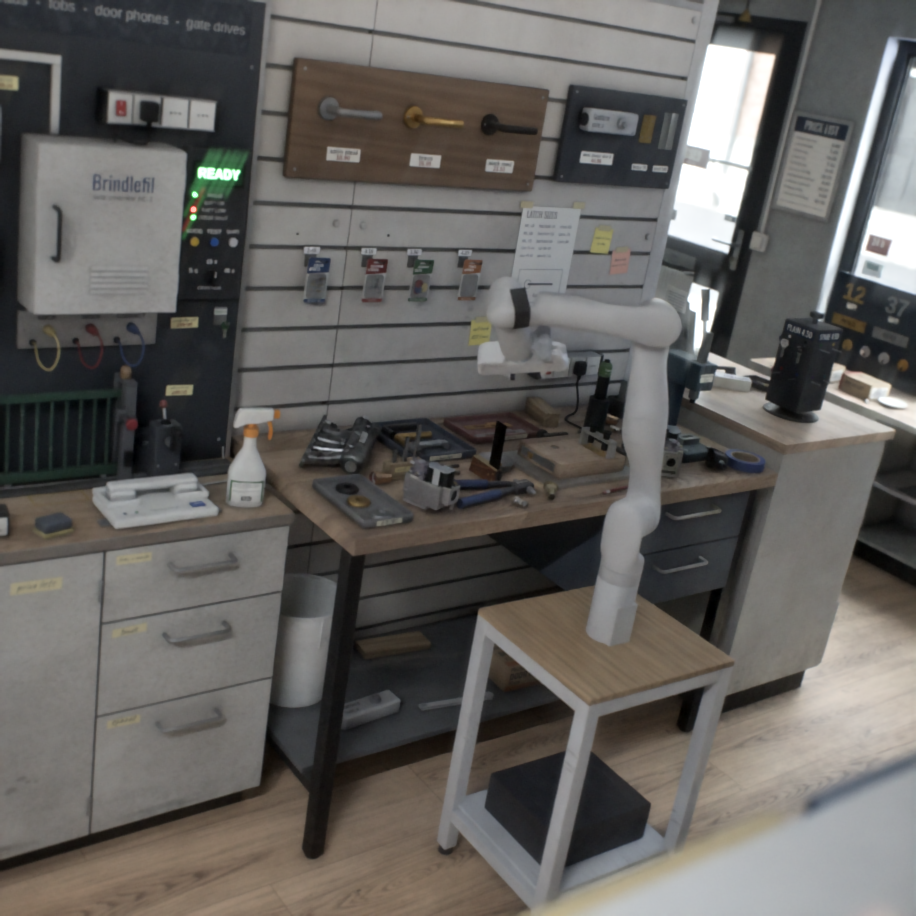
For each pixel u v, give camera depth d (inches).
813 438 131.62
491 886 107.67
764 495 130.99
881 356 205.86
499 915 104.32
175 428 97.44
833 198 209.46
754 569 133.54
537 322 92.28
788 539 135.41
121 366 100.18
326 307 112.16
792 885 30.88
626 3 119.86
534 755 128.23
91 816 100.11
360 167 107.63
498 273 123.20
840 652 162.81
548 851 96.94
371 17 103.62
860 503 141.94
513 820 105.14
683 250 240.42
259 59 97.23
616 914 28.82
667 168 130.94
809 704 147.97
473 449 115.84
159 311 95.69
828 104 209.15
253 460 98.66
